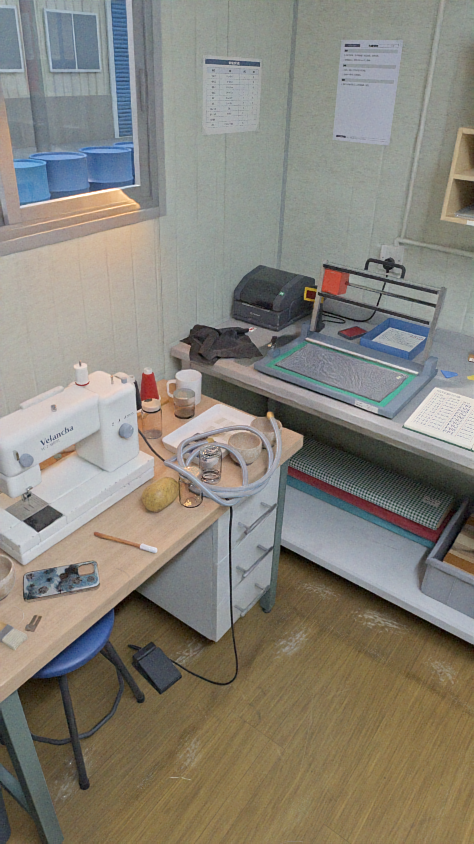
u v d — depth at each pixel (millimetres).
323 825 1480
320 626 2020
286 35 1881
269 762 1616
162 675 1801
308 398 1663
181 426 1642
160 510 1359
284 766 1607
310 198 2124
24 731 1128
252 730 1694
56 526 1243
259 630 1998
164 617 2031
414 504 2115
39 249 1410
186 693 1788
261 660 1897
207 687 1808
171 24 1492
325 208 2106
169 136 1624
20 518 1239
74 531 1311
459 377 1805
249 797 1534
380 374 1735
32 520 1260
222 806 1513
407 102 1790
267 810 1508
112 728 1683
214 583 1629
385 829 1475
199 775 1579
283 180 2152
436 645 1965
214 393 2273
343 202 2055
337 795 1545
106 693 1777
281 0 1801
